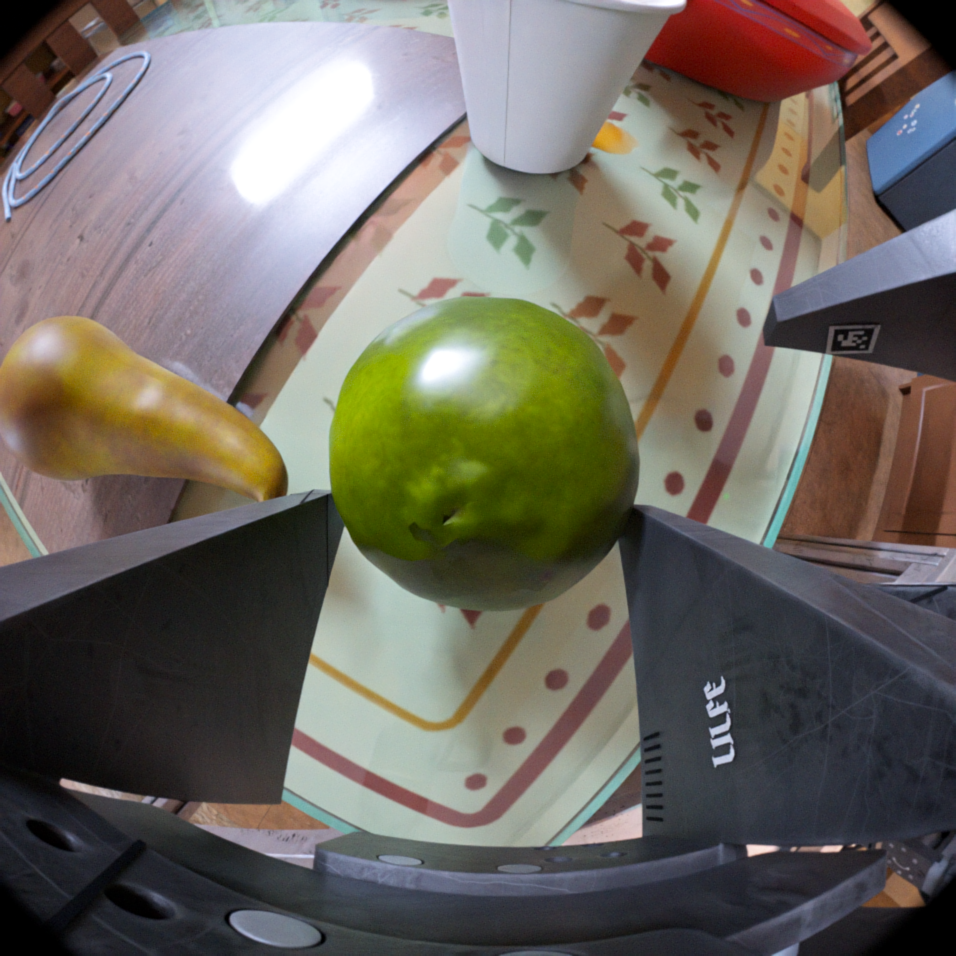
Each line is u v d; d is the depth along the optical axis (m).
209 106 0.139
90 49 0.145
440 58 0.141
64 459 0.087
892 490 0.885
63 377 0.078
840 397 0.929
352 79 0.140
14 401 0.069
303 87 0.139
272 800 0.053
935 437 0.700
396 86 0.139
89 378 0.085
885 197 0.917
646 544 0.079
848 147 1.023
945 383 0.685
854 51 0.060
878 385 0.938
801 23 0.061
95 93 0.142
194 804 0.293
